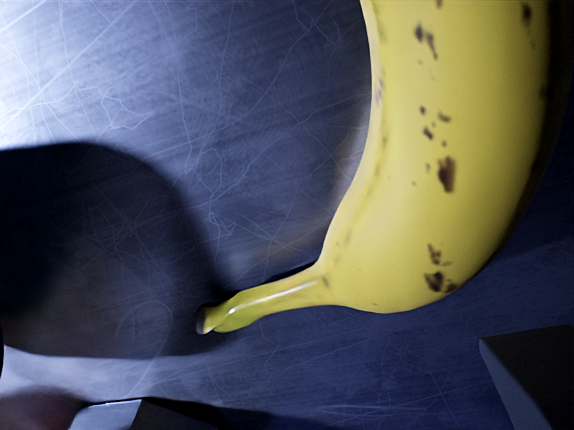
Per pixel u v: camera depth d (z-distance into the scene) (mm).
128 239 207
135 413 241
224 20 163
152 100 179
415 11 119
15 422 274
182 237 203
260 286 196
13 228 215
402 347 208
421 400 219
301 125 174
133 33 170
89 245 212
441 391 215
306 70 165
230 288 210
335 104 169
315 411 233
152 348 232
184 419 243
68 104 185
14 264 224
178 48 169
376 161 146
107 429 241
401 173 141
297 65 165
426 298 162
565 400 61
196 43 168
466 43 119
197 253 205
